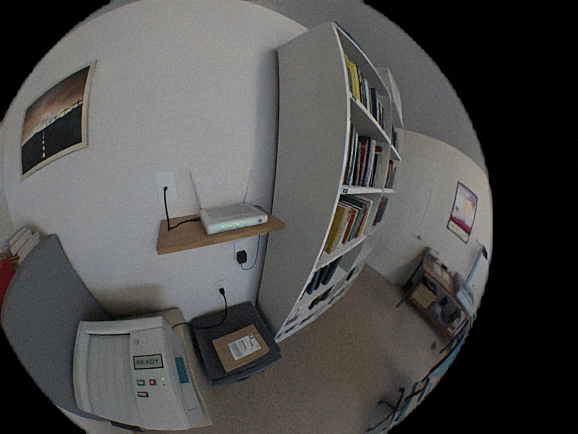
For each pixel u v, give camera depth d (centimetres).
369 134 44.6
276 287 72.4
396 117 42.2
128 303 59.1
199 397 30.0
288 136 45.9
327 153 33.6
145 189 42.9
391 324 83.6
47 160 17.7
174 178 45.5
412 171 94.1
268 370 81.4
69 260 36.2
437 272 52.3
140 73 23.1
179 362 32.6
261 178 59.2
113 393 12.1
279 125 48.3
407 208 113.8
